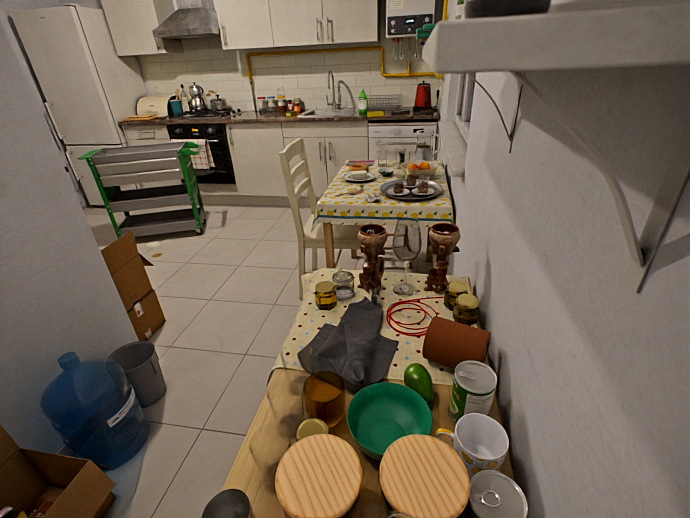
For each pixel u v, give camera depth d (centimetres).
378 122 321.8
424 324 94.1
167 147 319.7
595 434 38.6
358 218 176.9
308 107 378.3
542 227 57.2
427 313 97.4
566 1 18.6
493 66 16.9
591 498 38.8
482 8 16.8
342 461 50.5
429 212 169.1
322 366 81.2
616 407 35.1
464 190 145.0
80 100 347.1
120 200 327.7
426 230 319.8
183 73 383.6
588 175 43.1
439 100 322.6
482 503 46.7
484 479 49.3
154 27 336.3
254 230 336.2
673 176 28.6
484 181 105.5
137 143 370.8
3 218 118.5
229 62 370.1
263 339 203.6
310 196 238.2
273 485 60.2
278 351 194.7
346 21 307.1
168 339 207.2
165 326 217.7
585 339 41.8
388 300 104.0
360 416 68.6
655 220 30.4
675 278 28.2
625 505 33.0
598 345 38.9
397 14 301.3
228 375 181.3
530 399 58.7
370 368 81.1
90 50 328.2
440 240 96.0
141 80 389.8
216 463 141.6
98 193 397.2
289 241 312.4
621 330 34.9
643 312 31.8
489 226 95.7
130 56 373.3
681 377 27.1
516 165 73.5
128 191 329.4
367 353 83.4
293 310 226.0
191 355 194.9
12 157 120.3
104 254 173.5
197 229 330.4
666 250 29.4
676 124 29.0
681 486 26.6
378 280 106.9
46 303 134.1
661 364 29.3
